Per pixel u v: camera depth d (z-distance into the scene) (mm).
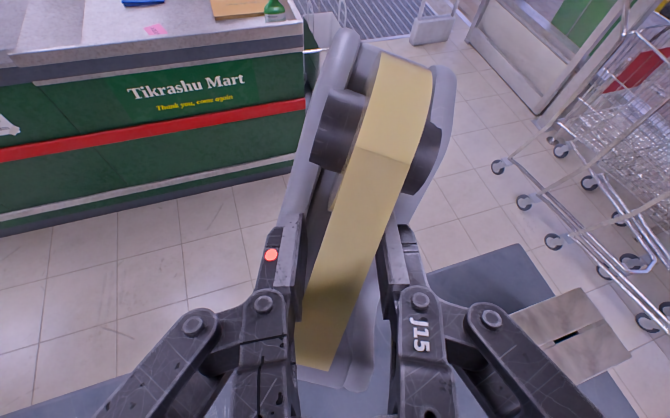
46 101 1023
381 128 94
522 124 2212
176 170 1473
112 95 1078
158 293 1423
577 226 1793
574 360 278
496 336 79
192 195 1703
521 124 2211
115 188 1441
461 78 2435
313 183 128
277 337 80
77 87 1019
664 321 1385
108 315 1359
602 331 293
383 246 105
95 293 1402
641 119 1151
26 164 1189
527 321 293
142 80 1069
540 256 1674
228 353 86
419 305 85
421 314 84
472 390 90
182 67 1077
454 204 1807
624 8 1116
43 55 904
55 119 1082
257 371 70
